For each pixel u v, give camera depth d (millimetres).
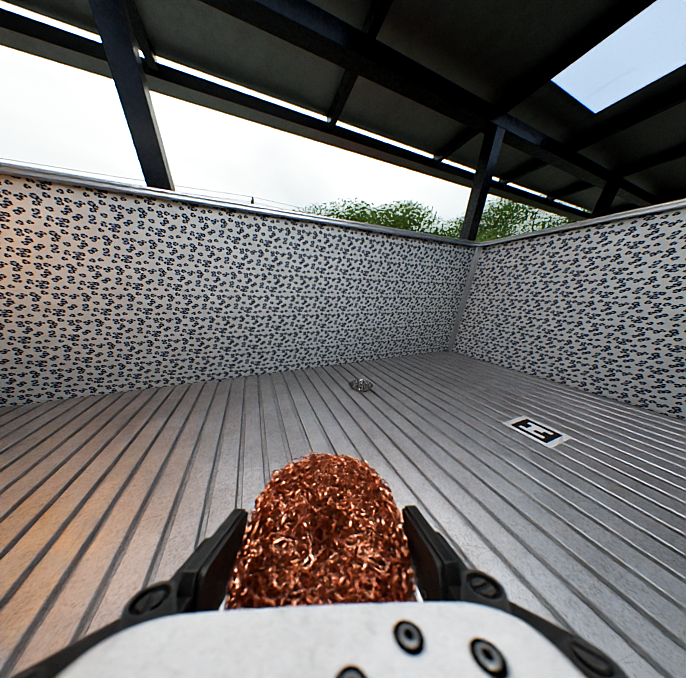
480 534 282
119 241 511
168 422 503
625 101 1492
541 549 262
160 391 656
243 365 763
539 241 761
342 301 810
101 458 392
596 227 634
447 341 1158
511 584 230
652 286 561
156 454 404
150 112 901
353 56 1081
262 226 610
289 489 110
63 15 1045
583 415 562
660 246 541
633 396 618
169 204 518
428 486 346
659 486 353
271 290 693
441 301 1013
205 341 680
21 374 543
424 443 446
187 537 269
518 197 2687
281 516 96
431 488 342
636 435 483
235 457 400
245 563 88
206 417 537
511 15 1044
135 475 357
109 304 552
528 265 801
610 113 1587
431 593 74
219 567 76
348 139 1734
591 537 276
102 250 506
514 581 232
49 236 466
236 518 93
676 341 541
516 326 869
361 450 423
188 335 654
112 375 621
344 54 1072
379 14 986
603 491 348
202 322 654
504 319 907
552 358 777
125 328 586
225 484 343
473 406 598
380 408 579
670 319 544
